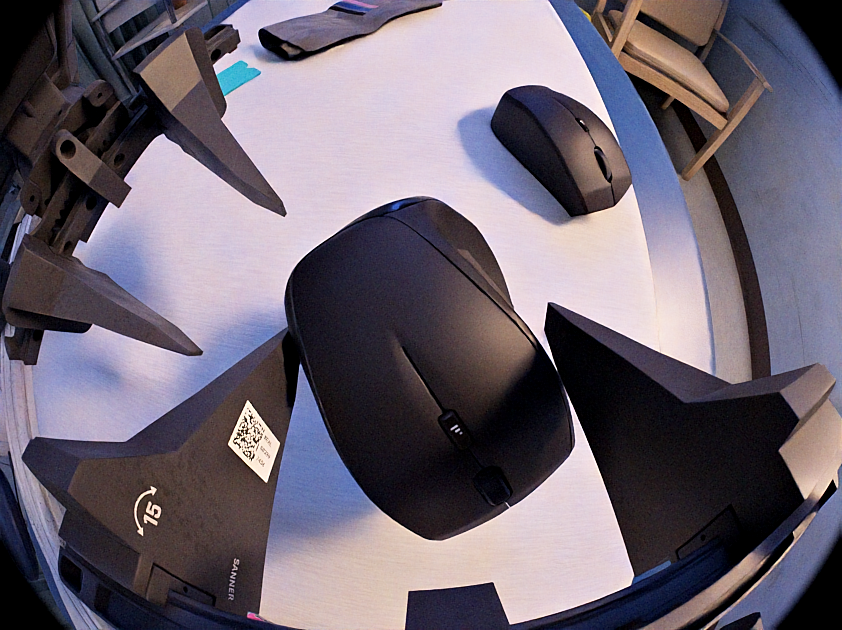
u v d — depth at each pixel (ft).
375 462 0.254
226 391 0.205
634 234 0.642
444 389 0.250
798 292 1.856
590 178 0.571
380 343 0.252
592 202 0.586
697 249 0.670
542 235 0.627
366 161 0.672
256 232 0.614
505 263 0.605
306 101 0.743
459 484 0.268
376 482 0.259
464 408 0.253
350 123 0.711
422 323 0.254
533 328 0.569
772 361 2.247
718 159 3.179
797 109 1.177
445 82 0.775
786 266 2.062
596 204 0.591
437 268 0.272
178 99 0.240
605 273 0.607
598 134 0.567
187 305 0.563
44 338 0.514
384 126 0.708
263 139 0.698
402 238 0.282
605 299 0.590
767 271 2.425
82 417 0.467
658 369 0.182
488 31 0.910
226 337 0.548
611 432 0.222
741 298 2.882
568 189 0.595
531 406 0.270
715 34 1.901
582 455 0.501
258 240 0.608
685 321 0.602
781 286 2.166
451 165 0.673
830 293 1.289
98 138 0.217
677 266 0.642
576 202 0.597
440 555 0.447
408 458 0.252
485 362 0.256
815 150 1.127
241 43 0.904
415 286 0.263
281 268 0.591
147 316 0.263
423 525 0.291
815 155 1.157
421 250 0.278
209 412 0.181
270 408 0.254
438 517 0.287
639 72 2.406
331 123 0.712
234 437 0.199
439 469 0.257
